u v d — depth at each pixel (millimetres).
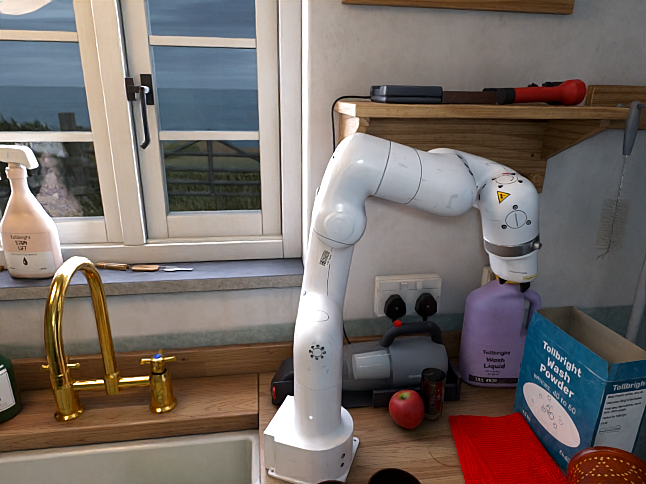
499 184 611
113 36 855
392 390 911
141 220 976
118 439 869
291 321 1016
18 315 915
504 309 923
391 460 788
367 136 598
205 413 894
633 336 1077
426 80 888
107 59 866
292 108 948
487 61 894
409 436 844
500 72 905
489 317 930
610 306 1142
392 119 884
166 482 896
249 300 983
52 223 912
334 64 852
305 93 872
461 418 882
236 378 1004
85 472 860
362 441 830
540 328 812
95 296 808
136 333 968
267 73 940
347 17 829
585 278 1102
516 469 759
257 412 901
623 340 744
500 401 944
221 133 970
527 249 630
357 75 865
